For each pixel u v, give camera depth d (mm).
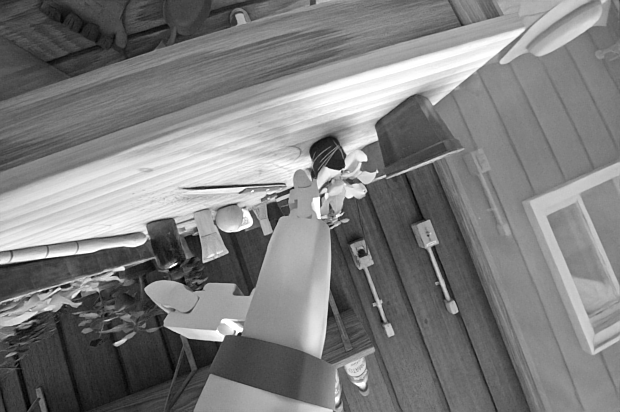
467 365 681
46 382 610
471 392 672
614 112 818
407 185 746
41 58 336
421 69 130
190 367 638
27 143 107
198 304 90
